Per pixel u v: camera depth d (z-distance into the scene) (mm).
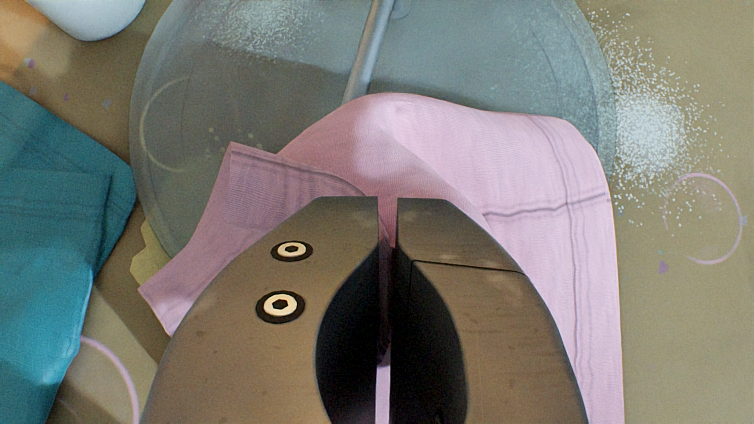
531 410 71
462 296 91
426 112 189
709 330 228
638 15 266
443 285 94
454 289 93
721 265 235
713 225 239
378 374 168
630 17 266
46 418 221
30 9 281
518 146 202
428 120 191
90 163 254
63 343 225
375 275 111
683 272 235
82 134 258
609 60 260
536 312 87
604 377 221
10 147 255
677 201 242
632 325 230
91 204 247
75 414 229
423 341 105
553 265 215
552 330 83
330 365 97
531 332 83
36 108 261
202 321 85
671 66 259
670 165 247
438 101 193
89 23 253
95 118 262
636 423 220
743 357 224
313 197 147
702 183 244
